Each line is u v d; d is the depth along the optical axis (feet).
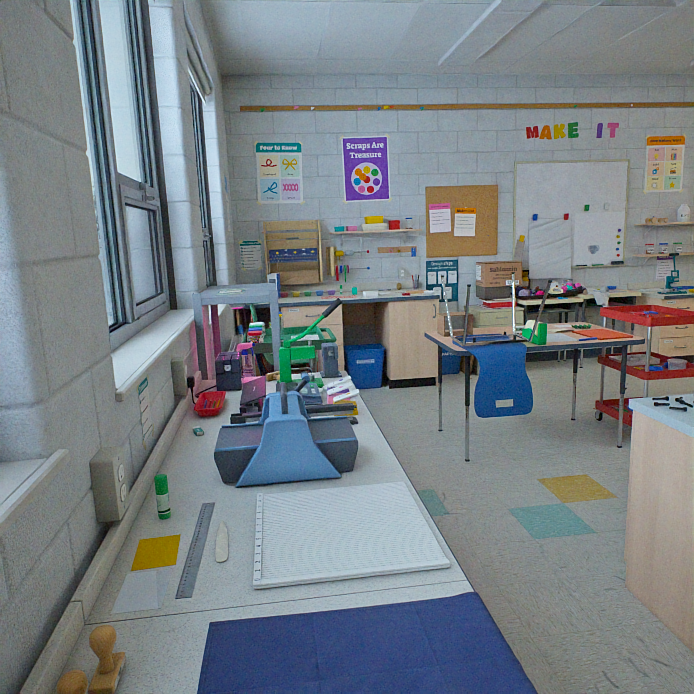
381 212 18.486
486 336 11.505
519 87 18.357
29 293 2.629
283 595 2.887
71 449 3.026
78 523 3.061
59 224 3.055
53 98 3.084
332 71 17.218
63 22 3.318
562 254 19.433
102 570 3.021
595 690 5.749
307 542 3.337
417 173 18.411
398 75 17.778
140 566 3.193
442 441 12.770
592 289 18.709
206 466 4.583
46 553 2.650
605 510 9.387
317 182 18.043
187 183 8.307
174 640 2.590
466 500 9.921
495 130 18.507
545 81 18.421
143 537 3.511
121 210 6.051
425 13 12.960
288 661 2.431
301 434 4.141
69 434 3.011
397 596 2.845
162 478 3.683
